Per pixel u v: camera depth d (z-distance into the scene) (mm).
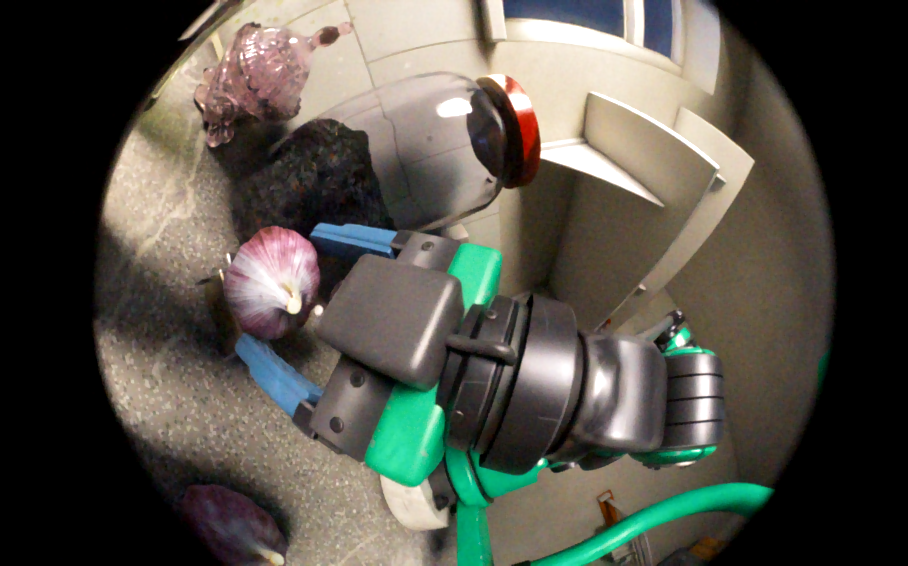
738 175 201
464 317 62
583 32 222
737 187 218
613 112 230
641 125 198
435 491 182
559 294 704
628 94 252
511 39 241
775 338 336
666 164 192
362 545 86
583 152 305
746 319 579
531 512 765
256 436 80
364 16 103
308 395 58
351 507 114
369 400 50
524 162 165
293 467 93
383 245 92
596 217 394
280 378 60
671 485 584
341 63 141
